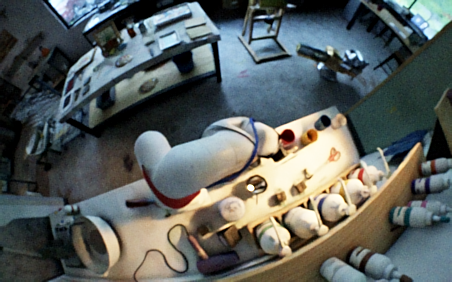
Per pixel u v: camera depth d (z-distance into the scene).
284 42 2.134
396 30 1.298
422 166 0.256
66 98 1.095
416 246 0.150
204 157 0.233
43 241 0.506
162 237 0.651
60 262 0.556
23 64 1.199
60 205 1.319
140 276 0.574
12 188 1.475
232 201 0.625
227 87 1.893
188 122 1.781
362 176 0.552
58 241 0.493
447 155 0.253
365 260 0.174
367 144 1.462
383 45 2.367
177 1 1.986
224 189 0.716
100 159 1.685
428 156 0.364
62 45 1.670
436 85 0.432
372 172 0.512
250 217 0.678
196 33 1.174
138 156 0.286
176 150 0.223
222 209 0.617
